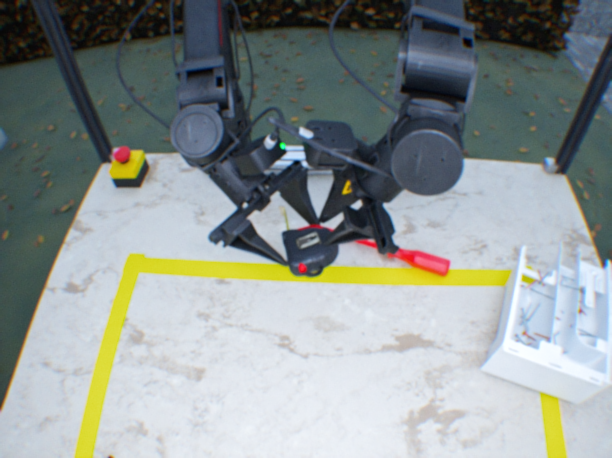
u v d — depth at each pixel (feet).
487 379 1.860
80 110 2.562
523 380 1.762
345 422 1.785
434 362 1.945
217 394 1.890
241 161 1.445
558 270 1.934
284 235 1.737
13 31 9.614
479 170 2.783
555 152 6.525
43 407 1.800
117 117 7.652
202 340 2.075
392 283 2.247
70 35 9.861
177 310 2.190
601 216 5.557
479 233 2.434
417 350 1.993
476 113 7.224
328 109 7.354
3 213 6.157
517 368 1.716
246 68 8.476
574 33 10.217
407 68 1.095
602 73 1.997
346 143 1.239
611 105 7.626
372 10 8.936
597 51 9.473
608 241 5.243
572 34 10.147
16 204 6.276
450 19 1.094
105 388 1.894
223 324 2.132
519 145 6.636
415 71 1.095
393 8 9.006
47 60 10.212
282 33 9.558
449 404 1.801
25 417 1.755
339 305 2.179
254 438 1.749
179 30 9.900
